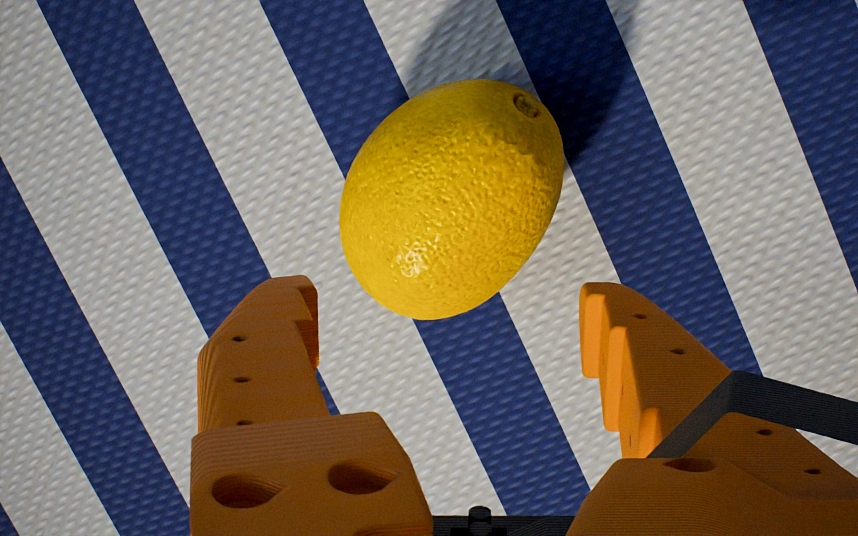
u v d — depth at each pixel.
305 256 0.284
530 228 0.252
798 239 0.269
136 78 0.277
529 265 0.278
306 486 0.159
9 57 0.279
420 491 0.159
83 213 0.288
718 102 0.263
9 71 0.280
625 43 0.262
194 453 0.168
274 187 0.280
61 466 0.307
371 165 0.252
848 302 0.272
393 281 0.254
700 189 0.269
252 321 0.218
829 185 0.265
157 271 0.289
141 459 0.304
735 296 0.275
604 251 0.275
